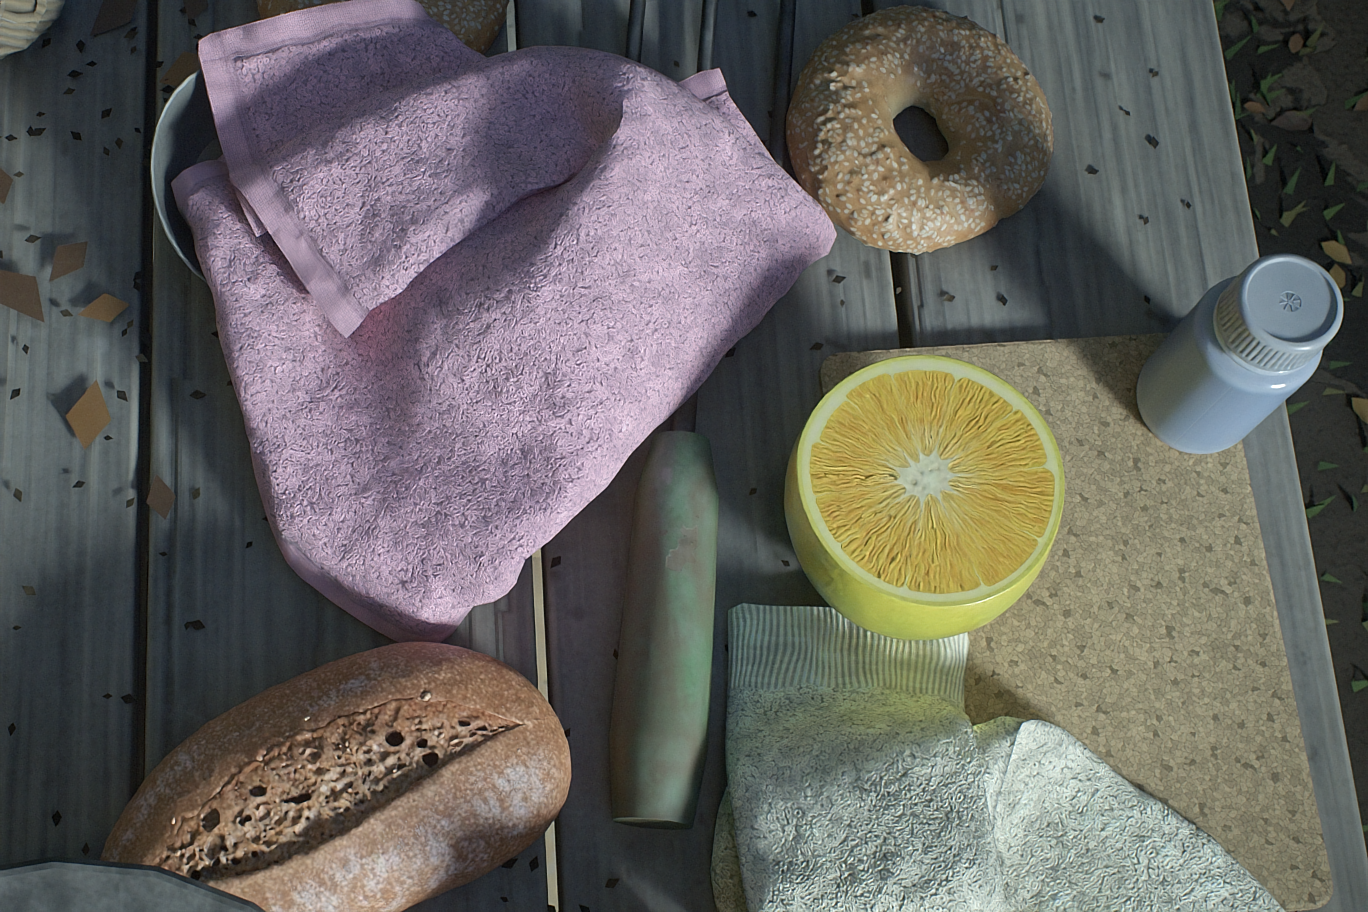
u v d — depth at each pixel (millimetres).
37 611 618
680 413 620
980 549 570
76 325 650
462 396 591
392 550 595
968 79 658
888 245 653
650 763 577
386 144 610
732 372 649
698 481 605
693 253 610
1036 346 650
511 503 584
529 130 617
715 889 588
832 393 587
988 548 570
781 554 629
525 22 690
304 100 634
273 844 556
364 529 597
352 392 612
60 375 644
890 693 599
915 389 589
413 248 597
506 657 616
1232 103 1620
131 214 663
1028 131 653
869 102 653
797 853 559
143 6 690
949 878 549
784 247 631
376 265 601
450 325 590
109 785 601
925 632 577
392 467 599
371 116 613
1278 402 592
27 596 620
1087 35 693
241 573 622
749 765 577
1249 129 1612
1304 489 1512
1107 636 618
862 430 583
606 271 587
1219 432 613
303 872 552
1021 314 658
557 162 610
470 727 569
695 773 582
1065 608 621
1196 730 609
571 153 613
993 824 571
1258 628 620
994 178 650
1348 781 610
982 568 568
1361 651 1471
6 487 631
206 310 651
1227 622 621
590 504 633
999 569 568
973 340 654
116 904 498
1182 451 639
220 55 629
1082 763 595
